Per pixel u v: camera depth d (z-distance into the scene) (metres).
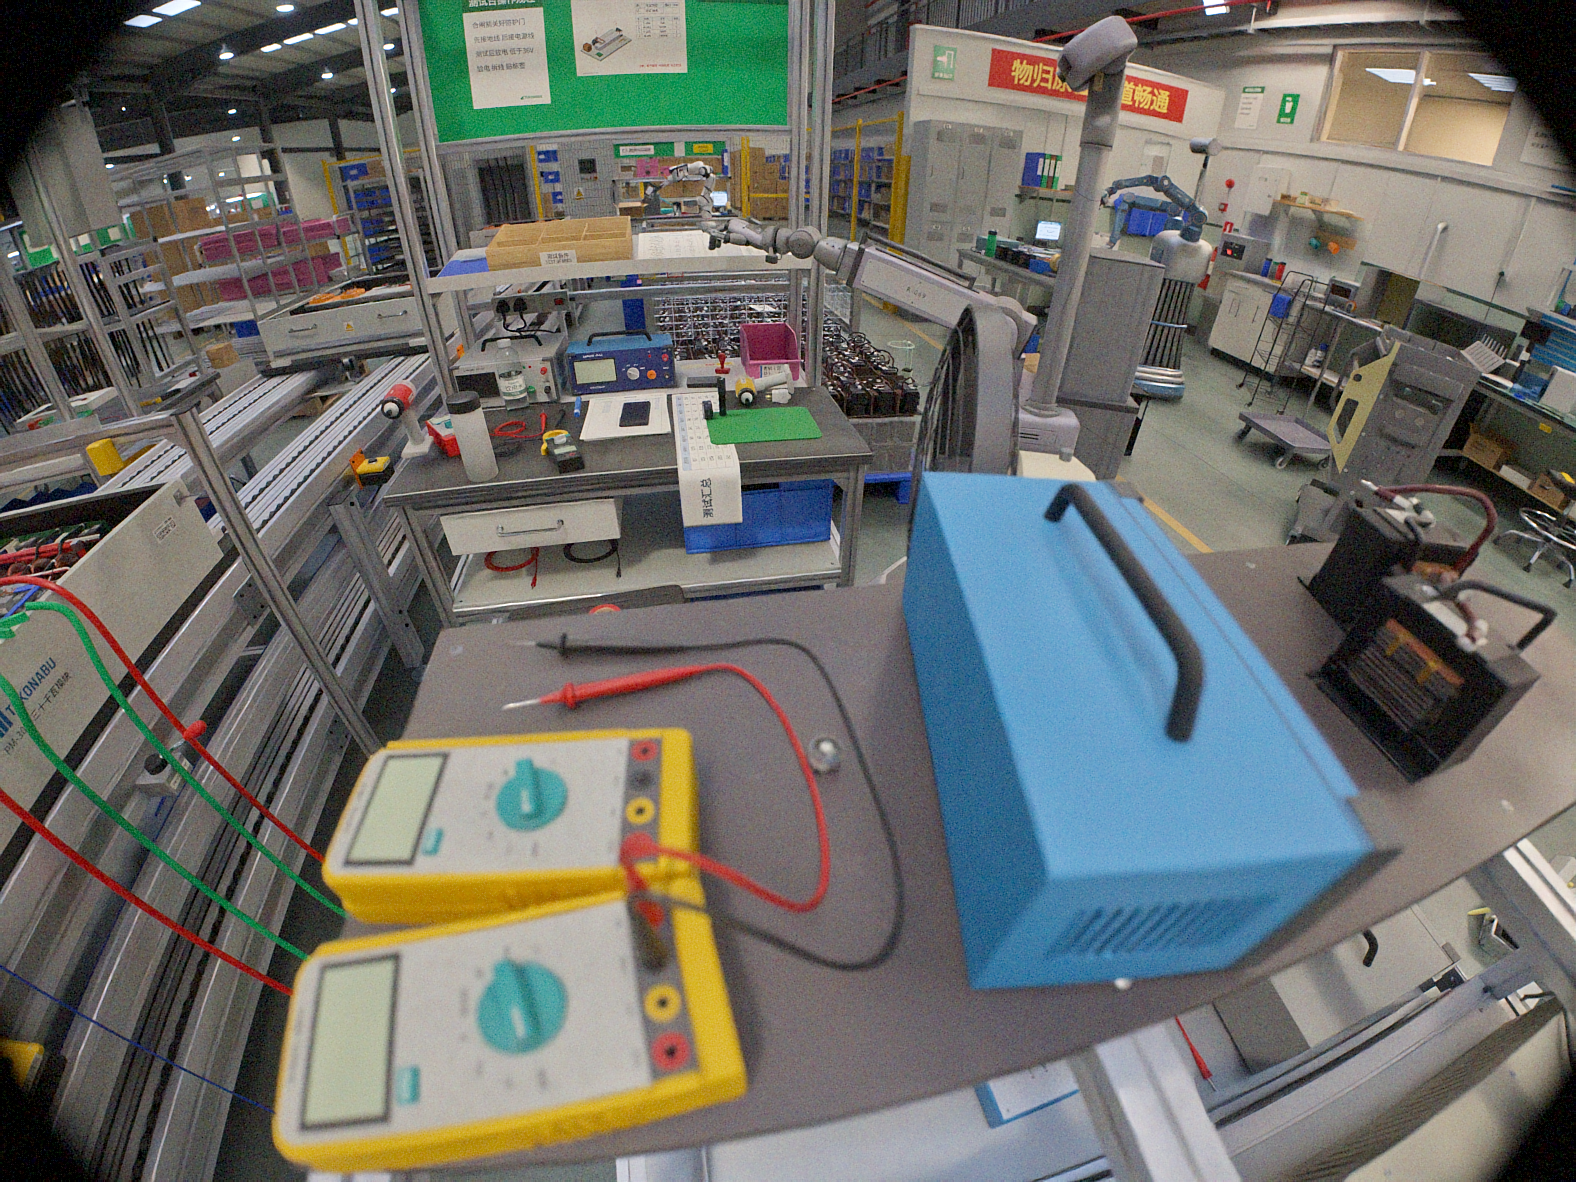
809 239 1.285
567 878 0.262
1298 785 0.214
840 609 0.497
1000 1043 0.250
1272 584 0.542
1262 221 4.951
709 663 0.445
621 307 6.086
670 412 1.567
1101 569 0.330
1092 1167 0.526
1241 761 0.224
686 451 1.369
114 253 2.641
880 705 0.416
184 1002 0.776
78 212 1.425
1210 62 4.933
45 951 0.522
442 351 1.478
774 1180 0.555
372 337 2.227
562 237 1.468
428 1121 0.181
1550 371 2.685
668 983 0.229
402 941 0.232
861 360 2.728
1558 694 0.416
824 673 0.435
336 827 1.388
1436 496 3.199
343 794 1.467
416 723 0.391
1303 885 0.204
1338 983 0.575
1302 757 0.225
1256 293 4.786
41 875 0.544
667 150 6.838
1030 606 0.302
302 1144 0.167
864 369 2.728
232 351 3.944
